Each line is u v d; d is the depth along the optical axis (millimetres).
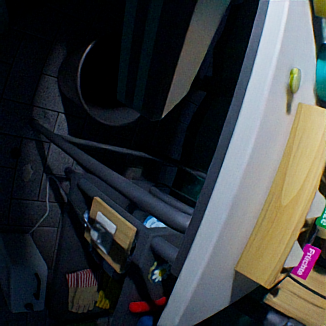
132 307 589
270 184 260
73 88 625
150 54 56
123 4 836
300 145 247
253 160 213
